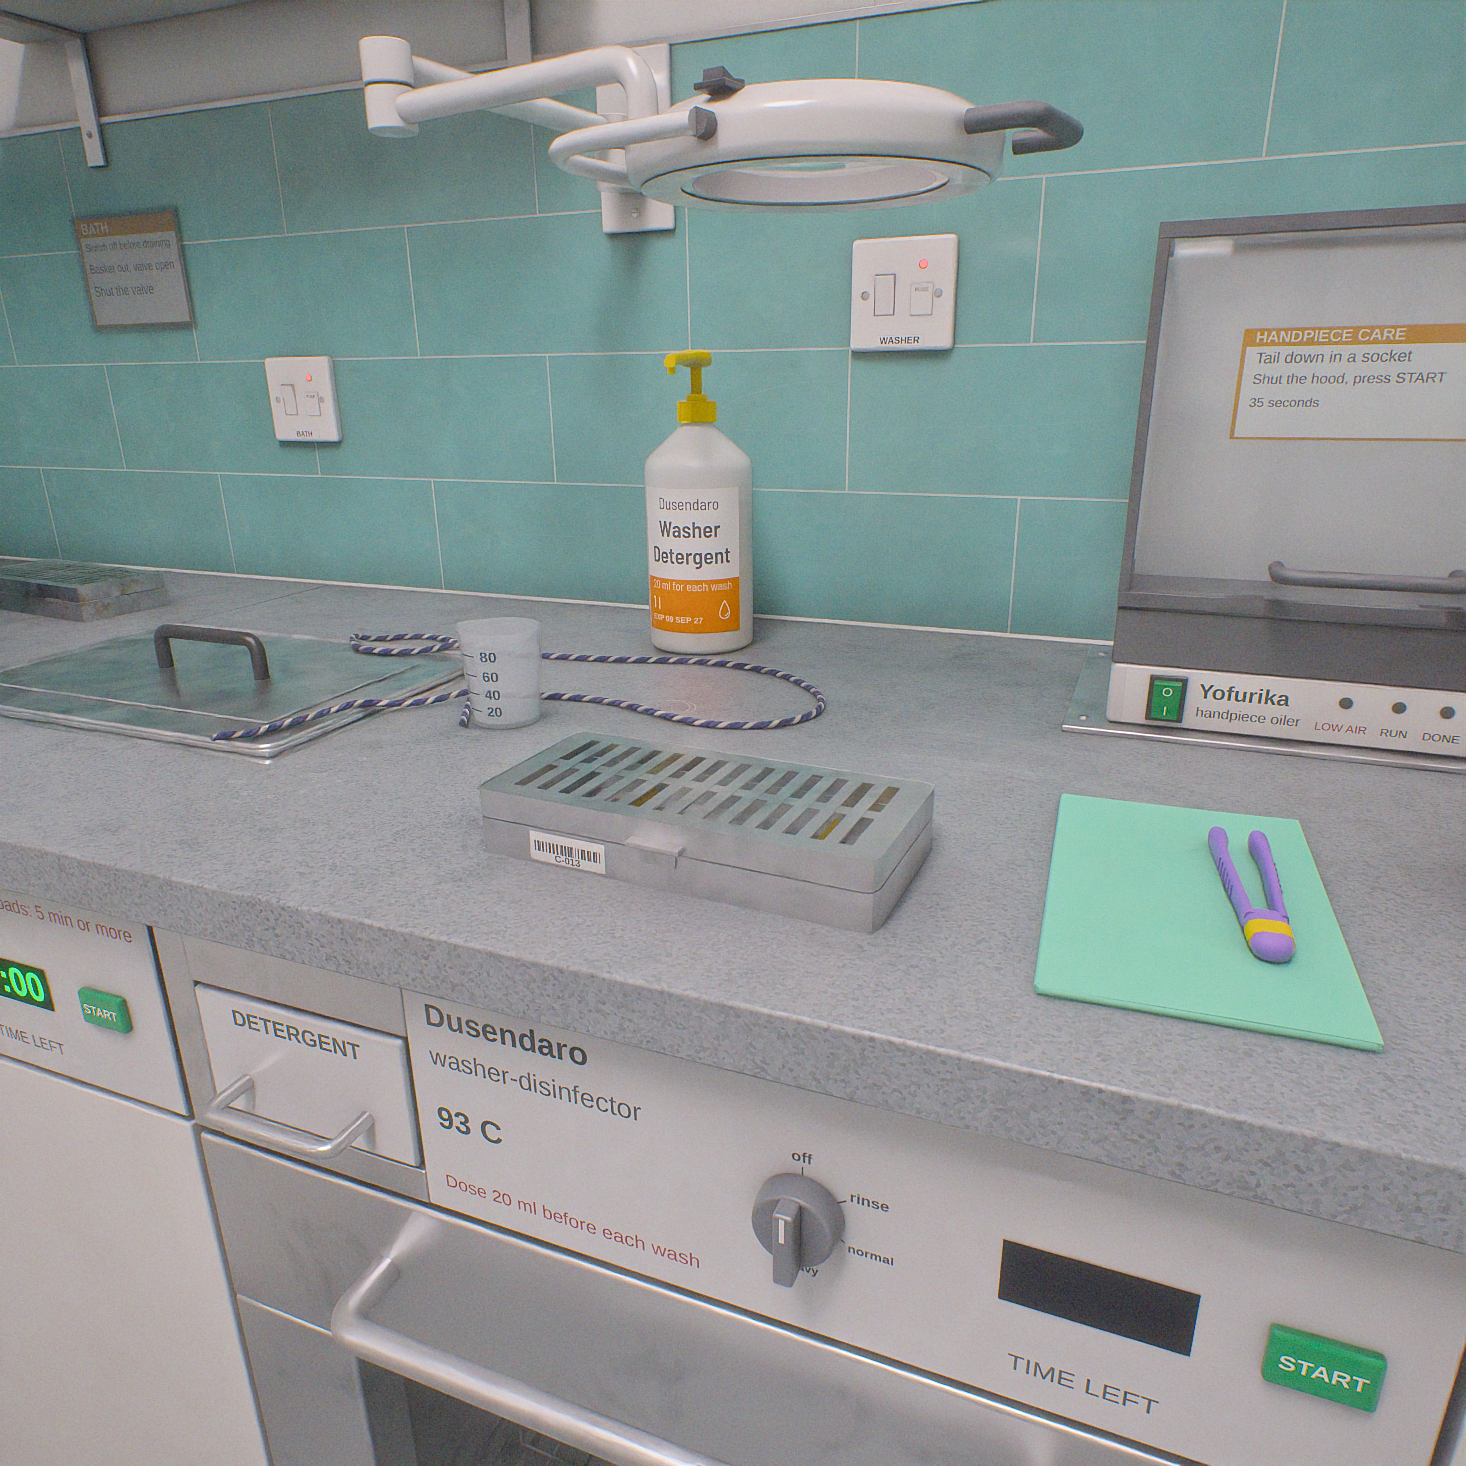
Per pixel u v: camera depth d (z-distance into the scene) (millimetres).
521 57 917
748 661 854
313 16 993
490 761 643
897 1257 428
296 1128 561
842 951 428
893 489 917
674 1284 485
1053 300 823
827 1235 421
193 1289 654
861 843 446
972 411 872
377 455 1115
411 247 1022
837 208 605
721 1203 457
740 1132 440
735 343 930
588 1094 467
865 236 861
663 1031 412
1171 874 480
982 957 422
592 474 1025
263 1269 615
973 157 474
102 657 864
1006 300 835
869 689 775
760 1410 489
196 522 1246
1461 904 458
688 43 866
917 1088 374
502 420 1044
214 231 1105
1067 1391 417
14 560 1382
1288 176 741
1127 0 745
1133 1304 391
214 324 1143
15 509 1360
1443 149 704
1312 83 720
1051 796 578
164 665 828
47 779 624
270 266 1092
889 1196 420
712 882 467
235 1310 647
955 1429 446
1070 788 589
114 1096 622
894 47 810
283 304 1101
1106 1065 356
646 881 483
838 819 537
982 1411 437
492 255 992
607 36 896
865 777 518
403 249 1027
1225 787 587
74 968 592
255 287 1107
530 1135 490
